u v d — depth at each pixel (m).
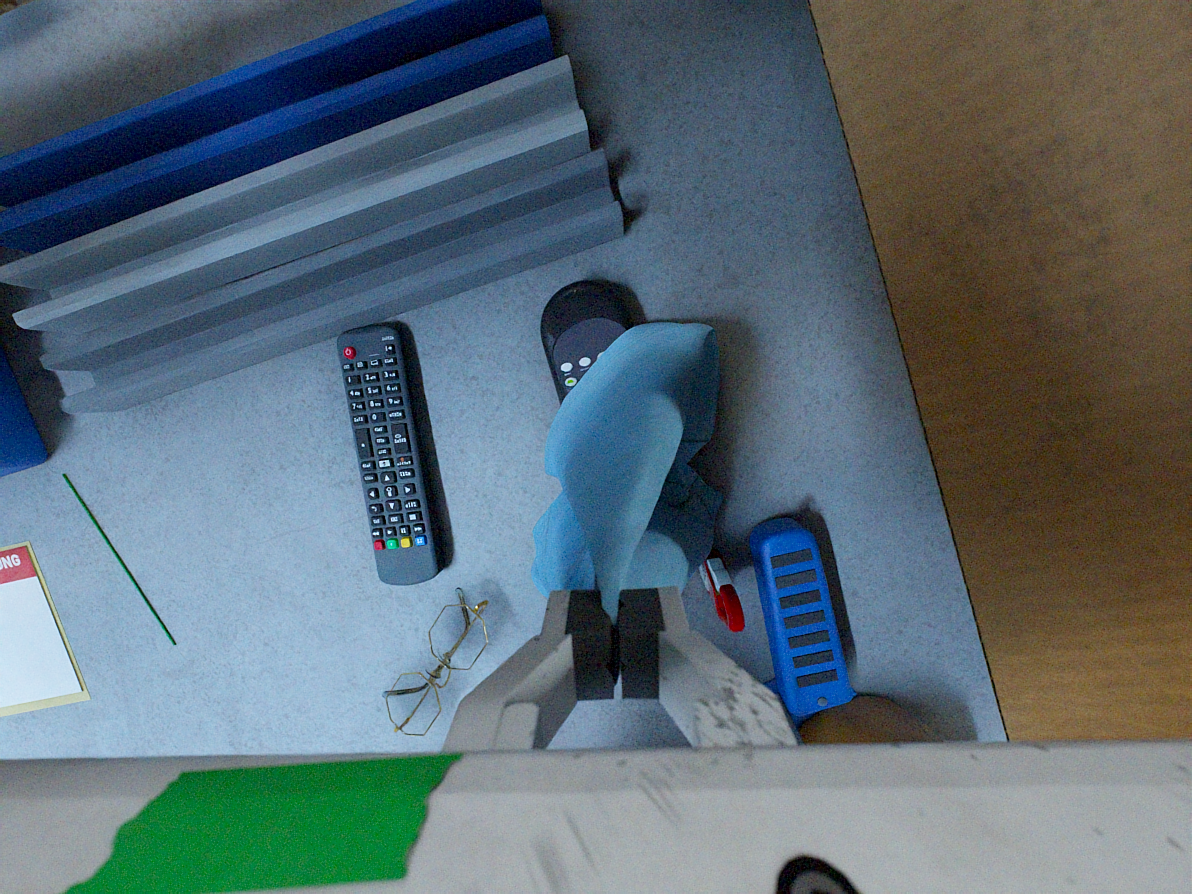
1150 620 0.123
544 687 0.081
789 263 0.284
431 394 0.310
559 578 0.154
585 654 0.089
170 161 0.266
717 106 0.275
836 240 0.280
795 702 0.286
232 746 0.358
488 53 0.248
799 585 0.276
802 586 0.276
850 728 0.292
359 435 0.299
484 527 0.320
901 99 0.117
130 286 0.279
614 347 0.270
